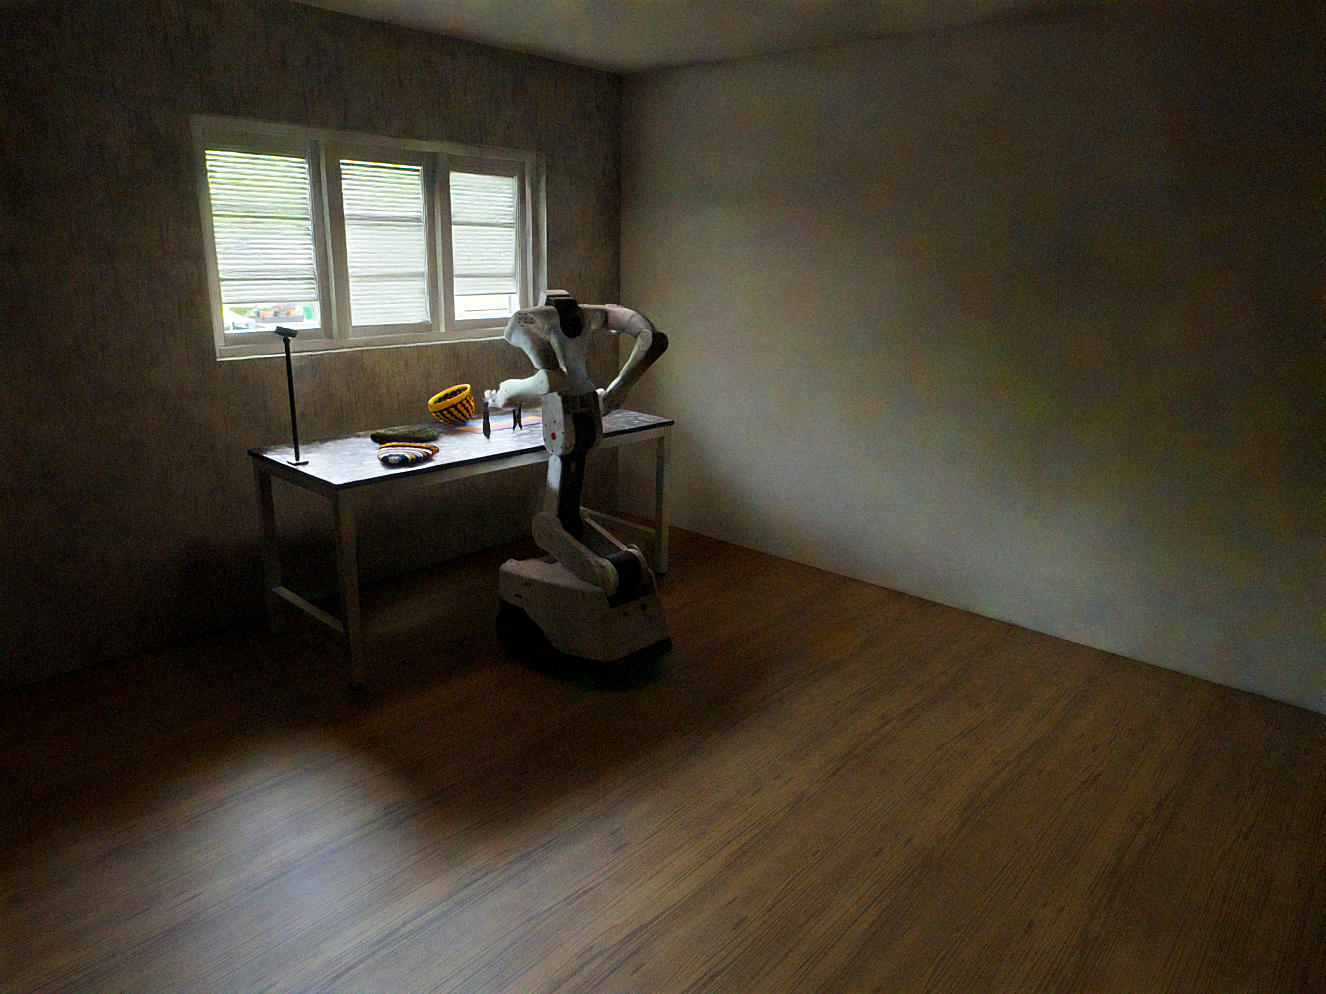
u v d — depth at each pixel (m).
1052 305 3.679
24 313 3.093
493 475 4.823
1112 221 3.473
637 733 3.082
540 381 3.153
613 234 5.149
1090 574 3.782
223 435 3.691
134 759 2.865
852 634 3.909
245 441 3.765
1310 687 3.327
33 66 2.978
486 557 4.756
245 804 2.651
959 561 4.168
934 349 4.053
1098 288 3.551
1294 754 3.041
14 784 2.722
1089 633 3.831
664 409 5.222
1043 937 2.205
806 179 4.322
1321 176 3.025
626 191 5.099
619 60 4.570
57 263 3.137
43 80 3.006
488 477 4.800
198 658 3.555
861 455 4.408
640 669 3.545
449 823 2.585
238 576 3.857
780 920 2.241
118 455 3.406
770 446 4.765
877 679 3.506
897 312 4.139
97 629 3.470
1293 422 3.208
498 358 4.694
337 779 2.783
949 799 2.750
